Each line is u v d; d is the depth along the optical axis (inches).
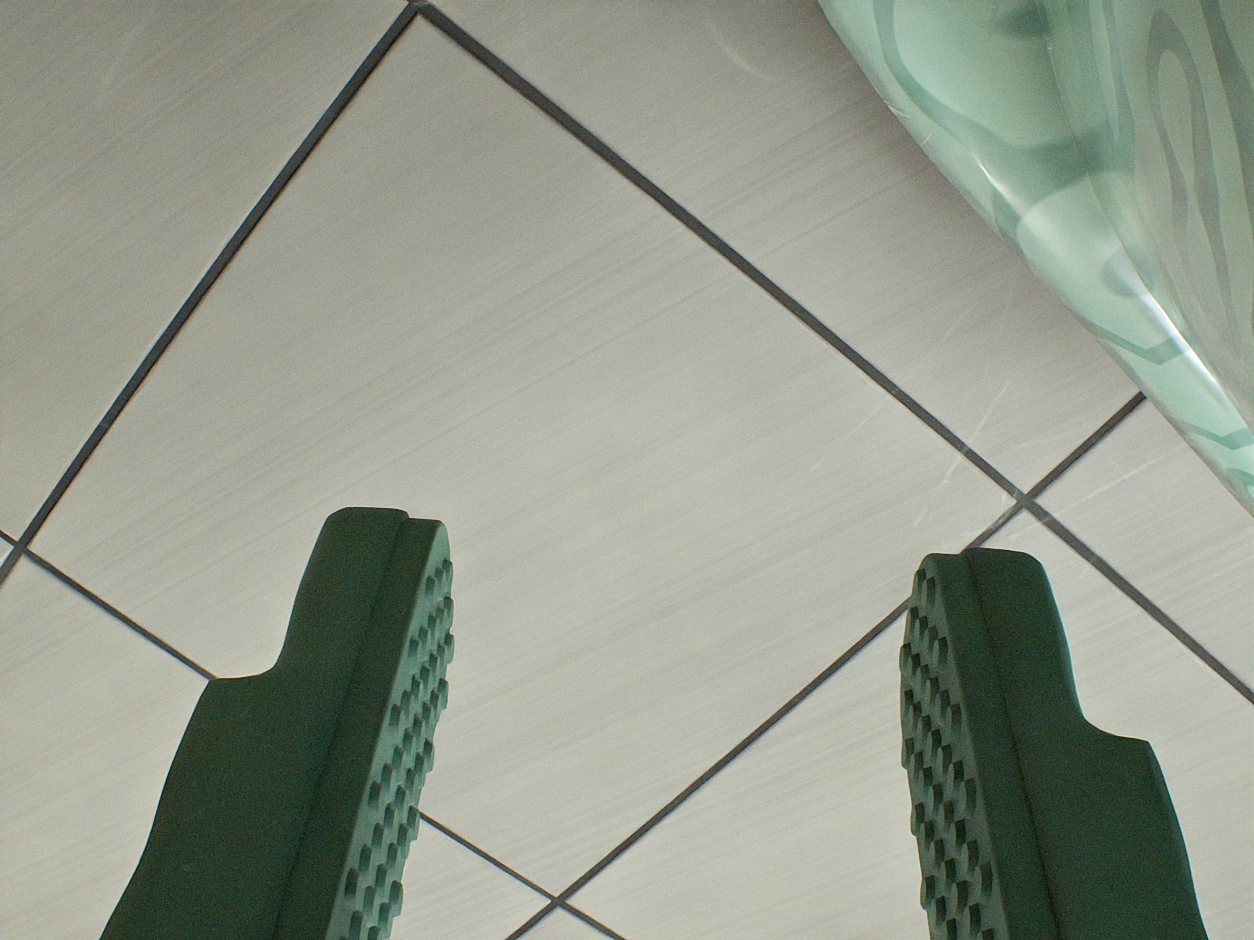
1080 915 3.68
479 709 29.01
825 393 25.26
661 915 31.52
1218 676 27.71
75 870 32.10
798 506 26.37
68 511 27.36
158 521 27.34
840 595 27.23
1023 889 3.79
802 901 31.08
